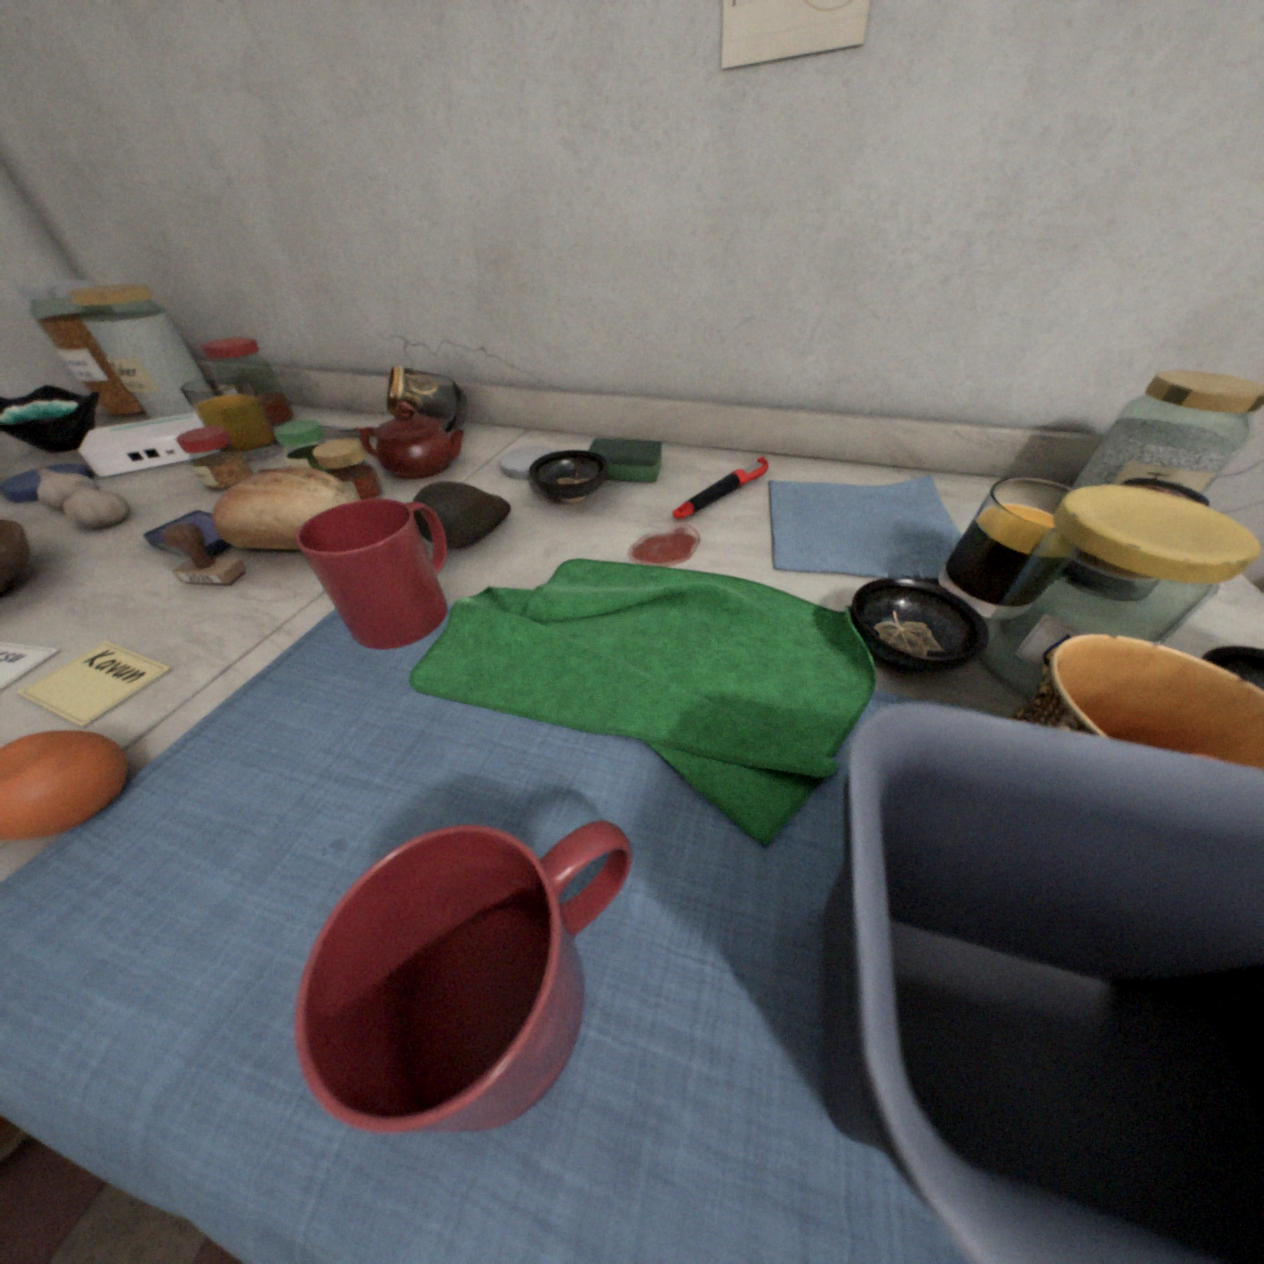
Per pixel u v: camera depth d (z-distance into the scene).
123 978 0.223
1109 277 0.482
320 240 0.682
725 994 0.218
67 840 0.274
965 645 0.353
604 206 0.562
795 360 0.610
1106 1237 0.092
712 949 0.231
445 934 0.228
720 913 0.243
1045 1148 0.179
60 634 0.409
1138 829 0.159
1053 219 0.467
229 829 0.278
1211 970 0.188
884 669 0.368
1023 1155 0.178
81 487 0.526
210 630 0.411
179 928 0.239
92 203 0.744
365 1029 0.172
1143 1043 0.201
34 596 0.449
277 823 0.279
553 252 0.608
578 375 0.702
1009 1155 0.178
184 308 0.822
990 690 0.351
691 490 0.595
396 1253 0.167
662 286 0.598
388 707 0.344
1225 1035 0.199
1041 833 0.172
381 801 0.290
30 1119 0.210
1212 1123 0.183
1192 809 0.152
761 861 0.262
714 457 0.669
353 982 0.170
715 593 0.418
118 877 0.258
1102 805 0.159
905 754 0.169
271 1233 0.177
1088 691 0.277
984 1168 0.175
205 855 0.267
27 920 0.242
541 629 0.383
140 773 0.305
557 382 0.719
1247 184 0.421
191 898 0.250
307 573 0.472
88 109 0.656
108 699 0.352
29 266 0.788
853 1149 0.182
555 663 0.366
